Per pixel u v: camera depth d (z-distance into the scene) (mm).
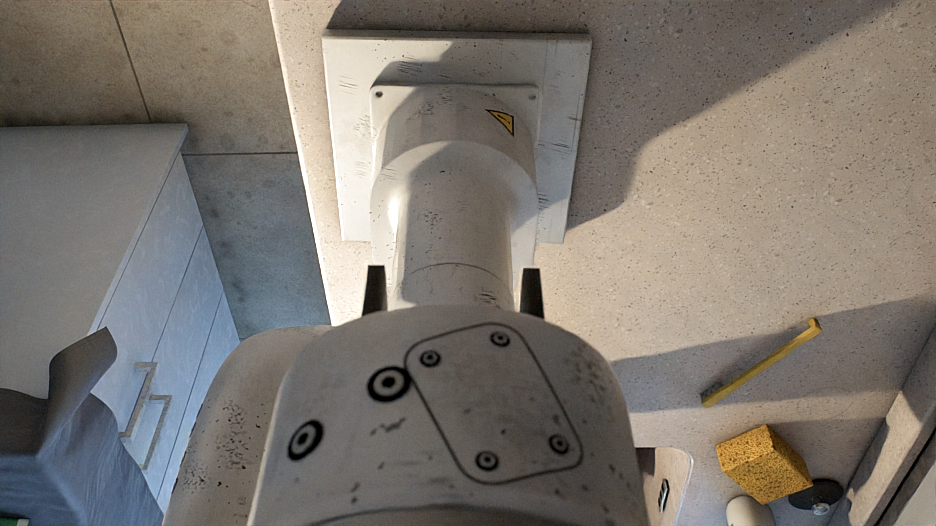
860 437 912
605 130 641
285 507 134
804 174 668
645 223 705
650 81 611
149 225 1495
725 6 570
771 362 806
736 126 637
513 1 570
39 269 1369
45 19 1549
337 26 584
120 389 1363
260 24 1551
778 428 903
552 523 114
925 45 588
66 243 1417
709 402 850
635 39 588
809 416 888
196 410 1727
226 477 377
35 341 1245
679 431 909
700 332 798
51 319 1279
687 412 885
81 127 1698
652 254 729
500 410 142
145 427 1463
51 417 1073
